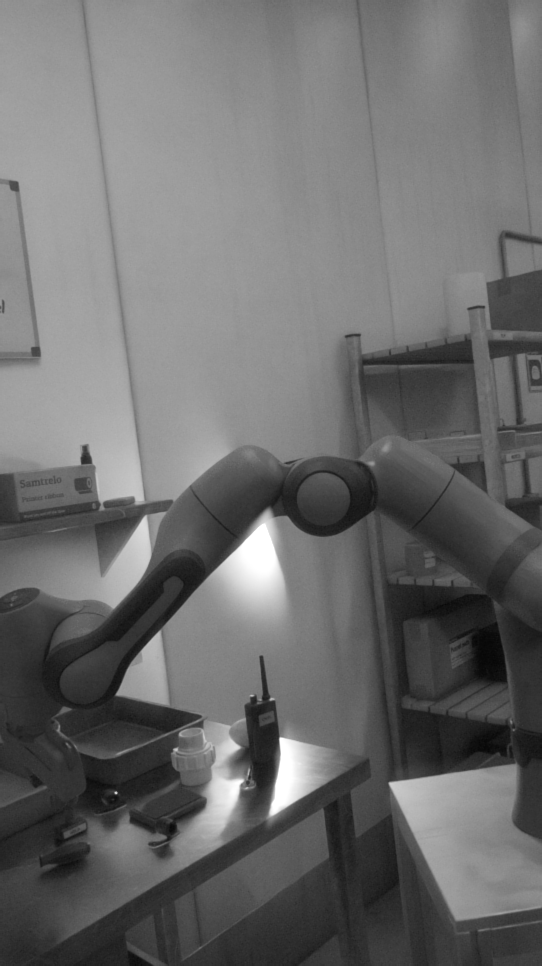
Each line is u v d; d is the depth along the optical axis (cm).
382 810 269.5
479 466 326.9
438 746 295.2
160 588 104.5
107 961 111.2
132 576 202.1
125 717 186.7
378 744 269.8
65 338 192.0
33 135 188.9
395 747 268.7
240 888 222.4
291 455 246.6
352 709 261.0
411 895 128.9
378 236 285.3
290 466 111.0
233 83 237.3
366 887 260.9
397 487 107.4
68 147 195.5
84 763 156.2
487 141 346.5
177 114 221.1
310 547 250.6
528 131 375.5
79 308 195.3
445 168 320.5
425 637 265.4
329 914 247.5
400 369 290.6
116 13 208.1
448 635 273.8
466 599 293.7
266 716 154.3
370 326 279.0
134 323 206.8
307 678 246.4
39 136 190.0
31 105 188.9
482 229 339.2
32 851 129.5
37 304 187.2
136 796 146.0
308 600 248.6
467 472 319.9
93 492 172.5
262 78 246.5
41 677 111.8
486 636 277.8
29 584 182.0
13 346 180.7
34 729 117.1
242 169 238.1
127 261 206.3
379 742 270.2
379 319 283.0
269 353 242.0
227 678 223.1
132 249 207.6
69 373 192.3
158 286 213.1
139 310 208.2
